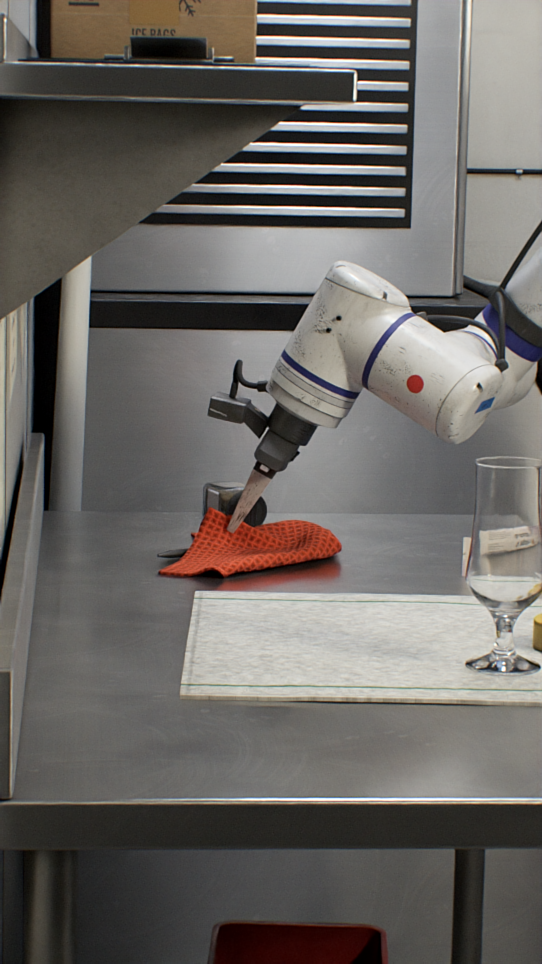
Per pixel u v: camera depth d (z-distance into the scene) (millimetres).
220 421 3316
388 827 1765
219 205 3368
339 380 2625
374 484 3346
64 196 1824
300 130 3360
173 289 3383
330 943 2857
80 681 2106
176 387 3304
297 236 3386
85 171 1822
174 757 1865
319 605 2432
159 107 1820
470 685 2104
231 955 2860
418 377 2569
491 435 3349
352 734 1947
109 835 1749
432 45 3360
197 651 2216
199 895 3416
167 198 1830
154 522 2930
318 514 3016
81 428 3130
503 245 4126
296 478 3336
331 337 2611
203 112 1823
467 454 3350
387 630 2321
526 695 2073
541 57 4083
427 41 3359
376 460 3341
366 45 3349
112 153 1822
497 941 3462
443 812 1767
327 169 3371
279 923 2858
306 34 3342
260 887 3421
